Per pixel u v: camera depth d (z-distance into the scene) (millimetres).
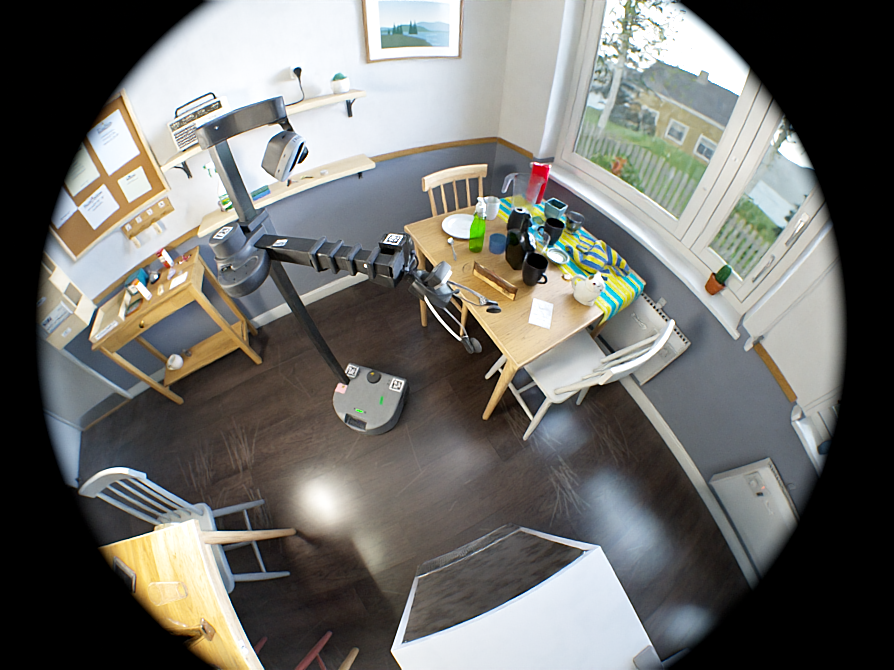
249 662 267
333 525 1093
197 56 472
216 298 1398
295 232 1431
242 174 1009
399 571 983
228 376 1525
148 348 1186
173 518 645
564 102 1130
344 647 712
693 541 904
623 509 1103
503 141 1551
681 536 943
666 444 1283
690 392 1068
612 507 1118
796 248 460
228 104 709
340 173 1141
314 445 1323
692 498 1061
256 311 1661
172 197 844
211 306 1118
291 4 510
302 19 590
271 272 699
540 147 1340
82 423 1039
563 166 1423
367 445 1341
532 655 283
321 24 648
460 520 1135
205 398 1421
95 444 1042
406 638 339
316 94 914
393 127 1246
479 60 1089
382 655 705
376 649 724
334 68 851
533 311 904
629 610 310
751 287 715
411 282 640
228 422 1349
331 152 1191
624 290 976
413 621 418
